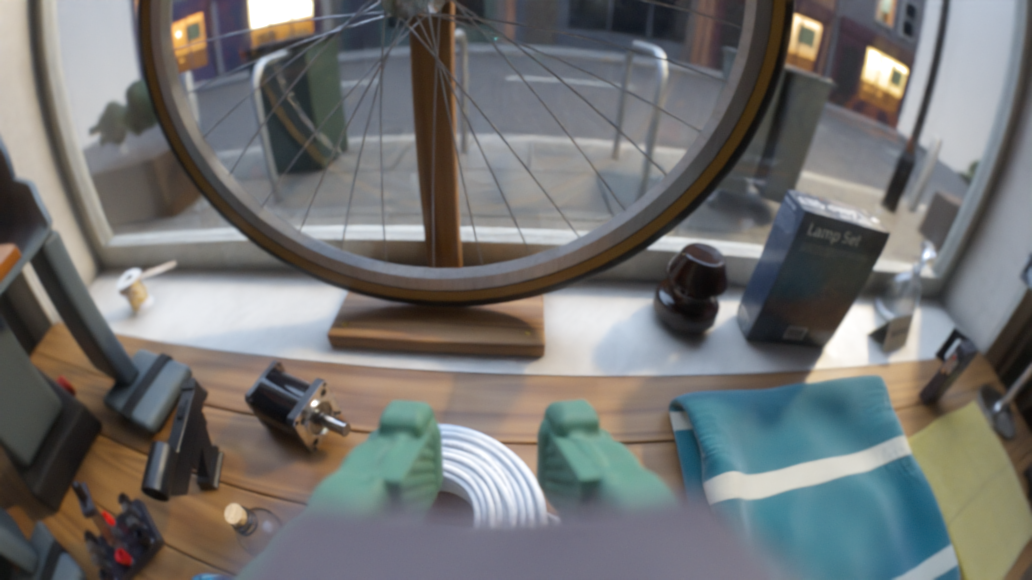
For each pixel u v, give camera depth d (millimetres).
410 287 452
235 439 332
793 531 263
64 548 146
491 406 399
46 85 270
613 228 406
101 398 323
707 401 360
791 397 377
